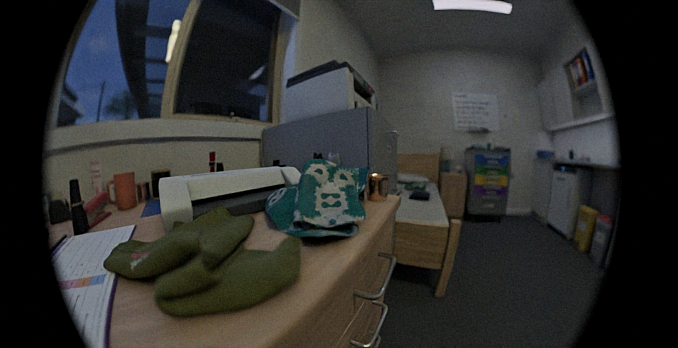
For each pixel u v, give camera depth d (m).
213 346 0.052
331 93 0.629
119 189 0.190
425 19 1.531
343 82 0.595
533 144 1.295
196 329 0.058
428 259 0.844
